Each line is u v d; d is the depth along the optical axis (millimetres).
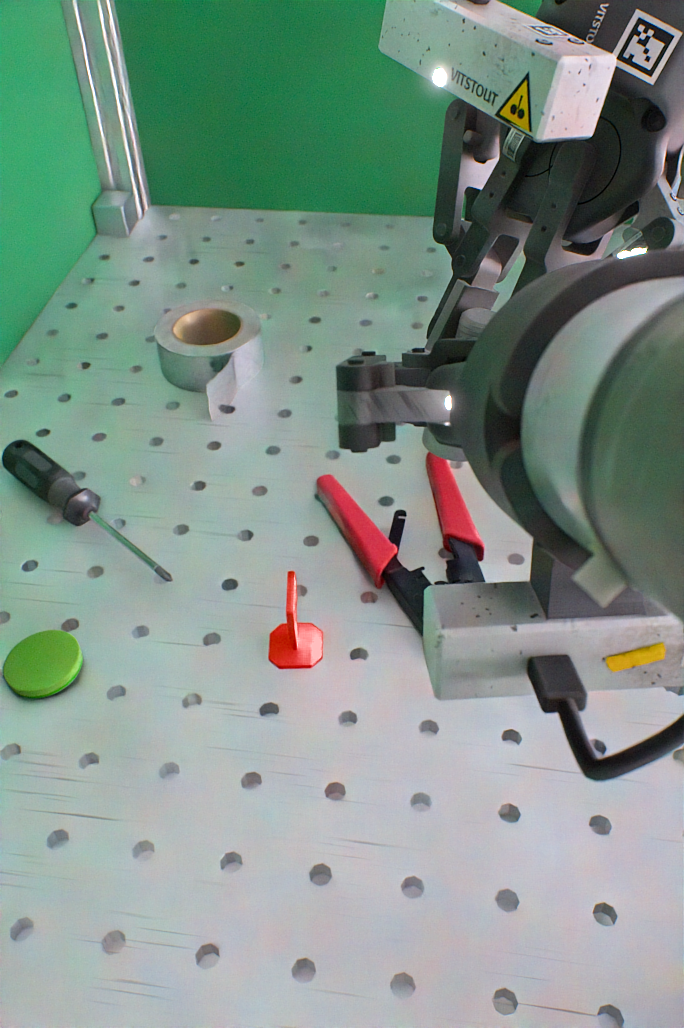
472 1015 462
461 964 479
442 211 409
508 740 587
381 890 508
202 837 534
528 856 519
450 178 405
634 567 153
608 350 168
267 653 627
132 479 762
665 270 202
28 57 886
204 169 1078
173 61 1001
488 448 218
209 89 1015
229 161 1067
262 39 972
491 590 274
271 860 522
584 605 261
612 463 150
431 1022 460
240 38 975
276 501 736
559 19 332
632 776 553
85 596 669
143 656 629
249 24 965
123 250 1041
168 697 604
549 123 290
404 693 600
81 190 1020
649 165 338
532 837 527
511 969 477
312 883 512
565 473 176
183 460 776
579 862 516
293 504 733
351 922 496
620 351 164
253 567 685
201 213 1101
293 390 842
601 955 481
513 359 205
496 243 412
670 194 344
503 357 210
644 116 339
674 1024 457
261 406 826
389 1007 466
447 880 511
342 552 693
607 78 292
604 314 186
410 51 330
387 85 984
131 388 852
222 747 576
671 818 533
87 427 812
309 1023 462
